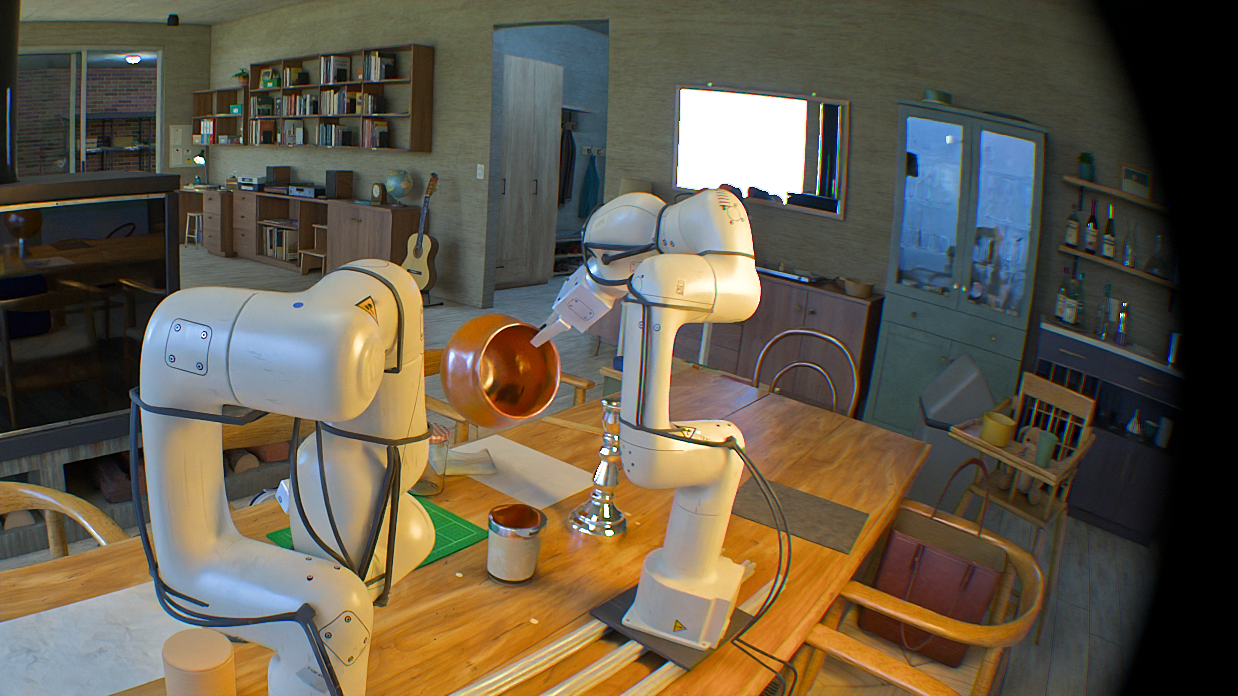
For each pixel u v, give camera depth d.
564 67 8.022
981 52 2.807
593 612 0.977
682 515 0.894
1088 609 1.767
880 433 1.678
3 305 2.291
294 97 7.749
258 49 8.575
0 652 0.888
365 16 7.016
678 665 0.856
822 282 3.950
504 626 0.999
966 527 1.272
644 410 0.825
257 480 3.088
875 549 1.489
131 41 8.787
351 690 0.568
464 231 6.528
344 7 7.235
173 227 2.581
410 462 0.612
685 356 4.544
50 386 2.457
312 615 0.535
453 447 1.606
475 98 6.138
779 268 3.978
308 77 7.903
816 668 1.179
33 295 2.346
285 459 3.206
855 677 1.228
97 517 1.391
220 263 8.457
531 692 0.861
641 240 0.959
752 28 4.059
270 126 8.427
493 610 1.037
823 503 1.308
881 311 3.733
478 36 5.965
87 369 2.526
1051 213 2.666
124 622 0.982
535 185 7.253
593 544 1.210
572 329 5.932
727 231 0.821
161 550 0.578
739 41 4.164
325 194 7.495
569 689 0.833
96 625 0.970
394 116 6.762
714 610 0.868
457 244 6.621
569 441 1.644
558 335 5.729
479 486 1.426
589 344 5.504
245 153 9.140
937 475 2.182
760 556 1.139
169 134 9.463
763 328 4.060
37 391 2.433
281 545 1.202
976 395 2.035
